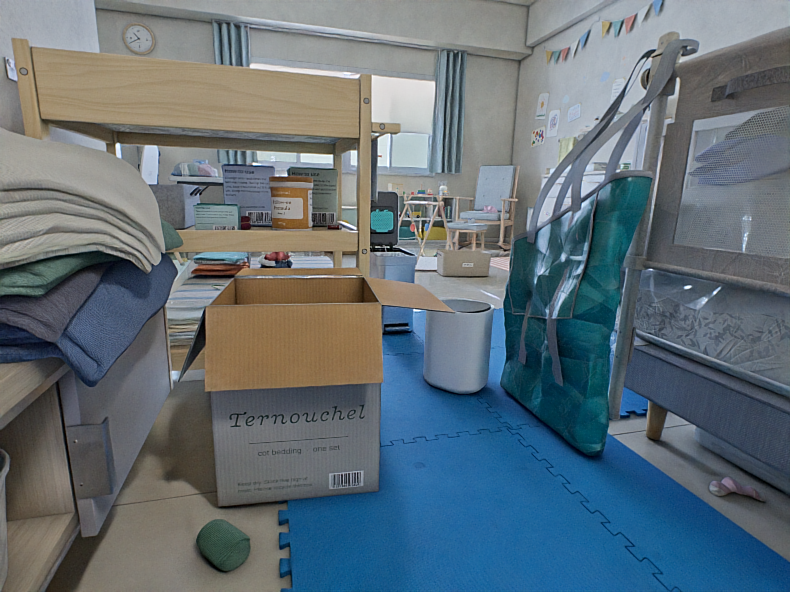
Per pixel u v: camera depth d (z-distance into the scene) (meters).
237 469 0.841
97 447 0.541
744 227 0.799
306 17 4.825
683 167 0.911
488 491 0.920
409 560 0.740
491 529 0.815
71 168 0.590
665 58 0.904
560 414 1.129
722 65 0.821
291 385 0.772
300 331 0.787
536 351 1.245
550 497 0.907
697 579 0.718
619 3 4.197
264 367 0.767
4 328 0.413
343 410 0.855
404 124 5.673
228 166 1.411
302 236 1.213
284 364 0.774
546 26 5.121
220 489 0.845
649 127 0.979
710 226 0.862
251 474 0.849
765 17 2.978
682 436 1.179
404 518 0.836
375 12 4.999
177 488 0.918
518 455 1.053
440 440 1.109
